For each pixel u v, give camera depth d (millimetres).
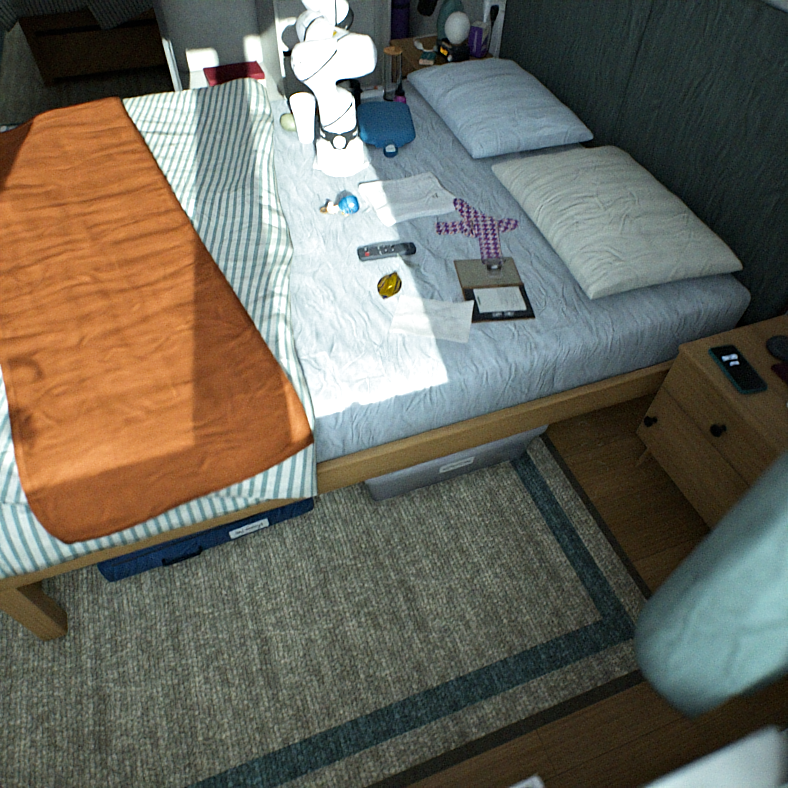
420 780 1353
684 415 1573
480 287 1587
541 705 1452
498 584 1648
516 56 2431
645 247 1546
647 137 1871
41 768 1354
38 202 1695
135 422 1195
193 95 2154
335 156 1917
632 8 1801
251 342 1325
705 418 1503
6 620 1567
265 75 3587
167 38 2917
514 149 2009
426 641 1546
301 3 3055
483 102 2042
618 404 2077
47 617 1455
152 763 1363
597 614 1597
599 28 1946
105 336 1357
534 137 2003
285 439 1232
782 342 1513
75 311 1410
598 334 1503
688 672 661
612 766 1376
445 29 2580
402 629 1565
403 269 1651
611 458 1930
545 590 1638
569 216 1630
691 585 622
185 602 1604
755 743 592
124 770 1354
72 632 1549
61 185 1761
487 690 1472
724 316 1619
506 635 1559
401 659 1517
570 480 1870
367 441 1451
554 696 1466
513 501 1817
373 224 1784
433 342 1468
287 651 1526
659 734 1419
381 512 1787
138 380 1273
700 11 1585
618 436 1988
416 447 1480
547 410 1575
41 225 1631
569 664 1514
